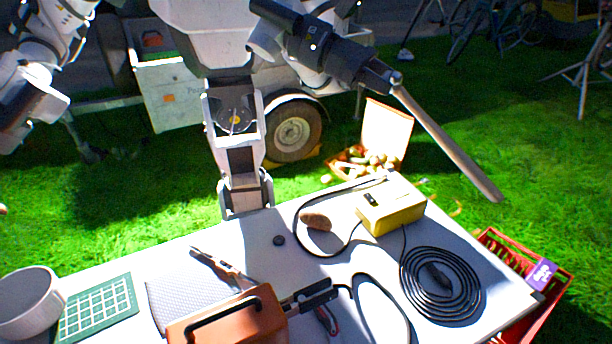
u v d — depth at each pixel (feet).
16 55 2.048
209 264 2.772
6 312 2.320
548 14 14.284
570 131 9.020
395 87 1.814
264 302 1.905
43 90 1.933
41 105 2.045
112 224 6.026
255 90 3.119
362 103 10.136
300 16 1.813
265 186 3.726
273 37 1.922
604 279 5.239
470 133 8.690
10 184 7.007
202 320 1.682
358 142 8.314
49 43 2.405
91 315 2.403
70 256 5.566
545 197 6.732
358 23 14.471
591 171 7.533
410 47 15.175
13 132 1.987
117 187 7.029
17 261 5.383
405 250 2.907
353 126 9.079
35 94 1.912
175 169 7.513
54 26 2.356
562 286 4.437
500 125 9.224
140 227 6.071
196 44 2.344
